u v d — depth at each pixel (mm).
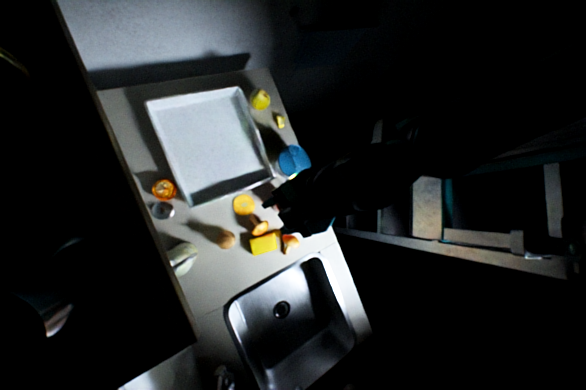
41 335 117
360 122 2053
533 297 2058
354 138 2006
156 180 605
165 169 616
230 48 761
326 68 1186
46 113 197
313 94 1482
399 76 2323
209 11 595
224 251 652
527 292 2134
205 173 651
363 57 1230
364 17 883
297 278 896
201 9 581
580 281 288
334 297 804
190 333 221
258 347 810
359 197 206
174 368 467
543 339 1685
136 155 594
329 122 1920
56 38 205
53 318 125
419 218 637
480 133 165
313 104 1684
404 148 192
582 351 1520
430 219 602
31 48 198
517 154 460
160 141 580
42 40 201
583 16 2639
